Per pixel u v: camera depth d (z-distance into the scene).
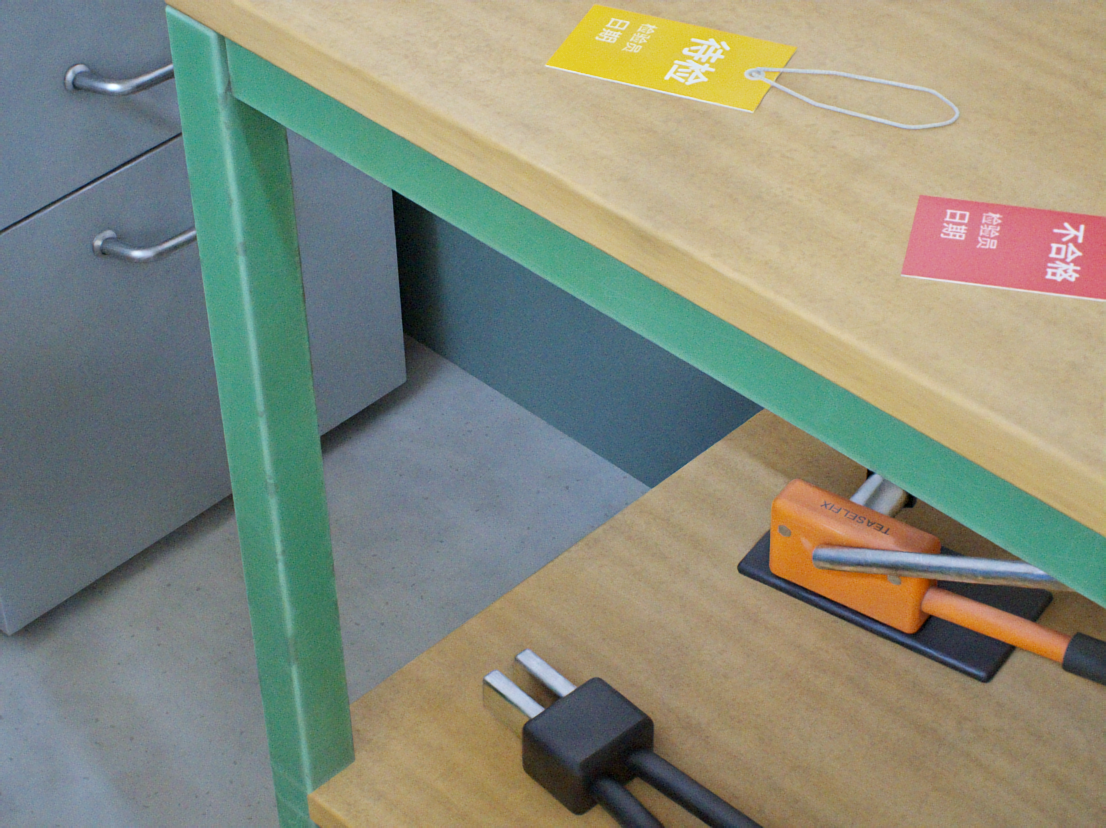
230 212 1.196
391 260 2.056
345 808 1.439
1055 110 1.011
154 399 1.932
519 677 1.480
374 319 2.074
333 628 1.393
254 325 1.237
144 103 1.788
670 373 1.980
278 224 1.216
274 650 1.391
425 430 2.142
